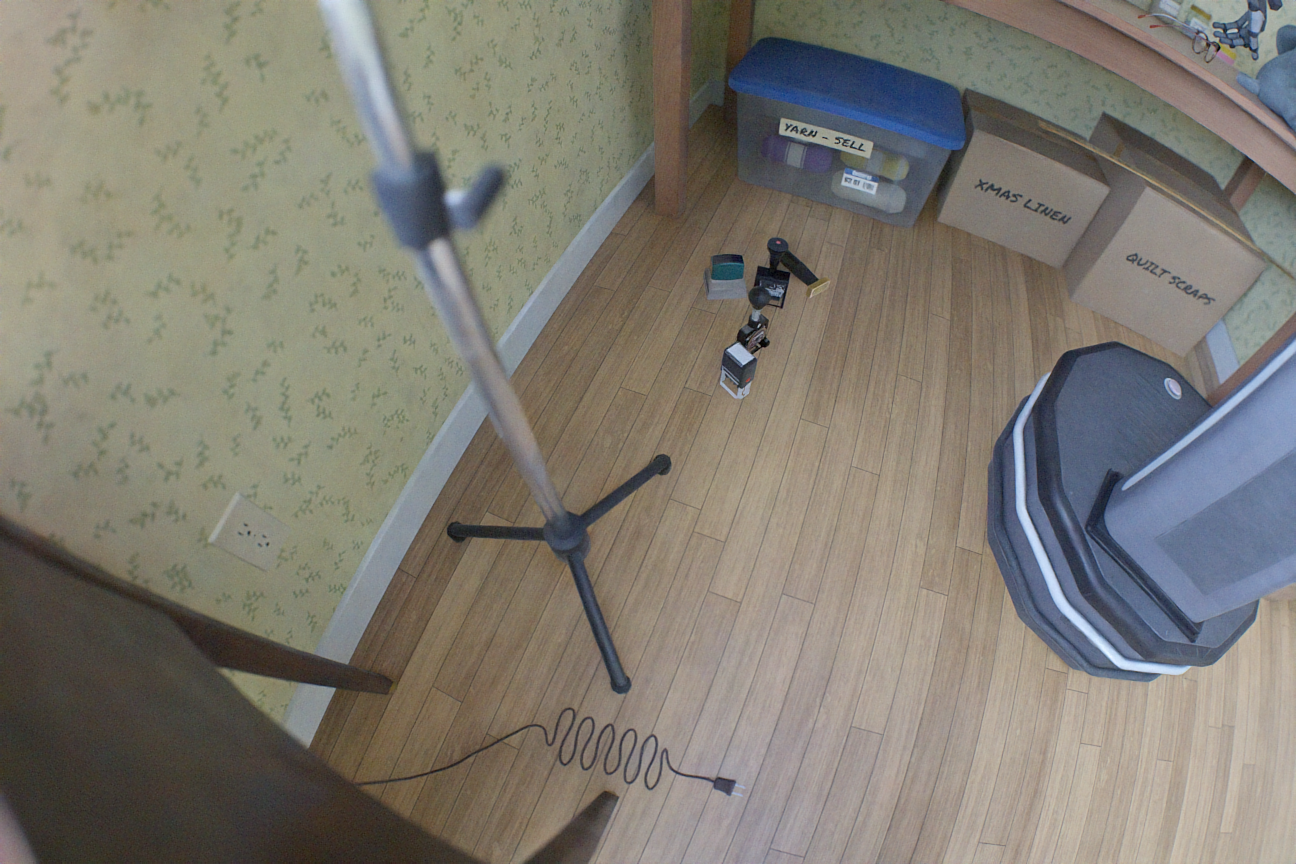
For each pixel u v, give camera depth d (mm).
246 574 518
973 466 928
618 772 679
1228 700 623
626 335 1085
